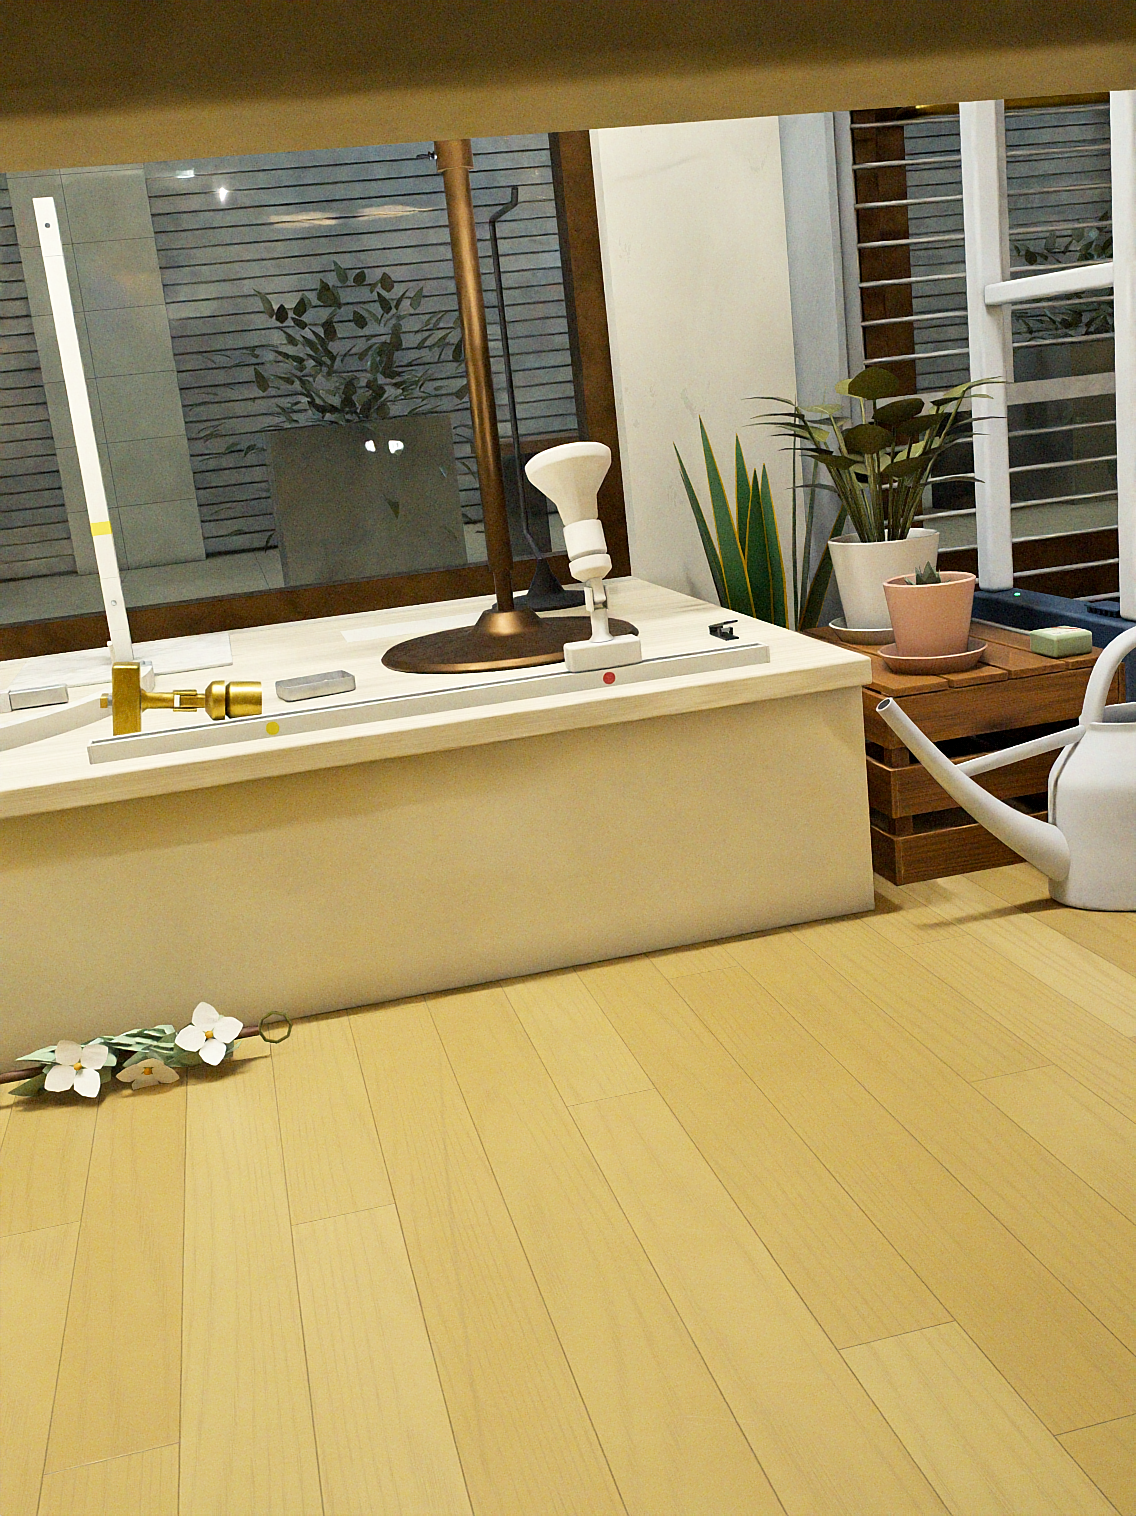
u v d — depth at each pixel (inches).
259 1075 57.68
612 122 4.95
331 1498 34.73
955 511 99.67
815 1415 35.73
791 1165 47.01
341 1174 49.49
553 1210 45.92
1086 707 64.67
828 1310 39.63
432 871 62.76
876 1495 33.01
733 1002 59.64
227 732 60.52
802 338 95.25
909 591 70.08
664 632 75.98
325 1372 39.33
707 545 93.41
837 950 63.75
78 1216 48.63
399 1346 40.08
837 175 88.63
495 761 62.41
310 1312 42.04
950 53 4.50
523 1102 53.14
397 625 88.40
